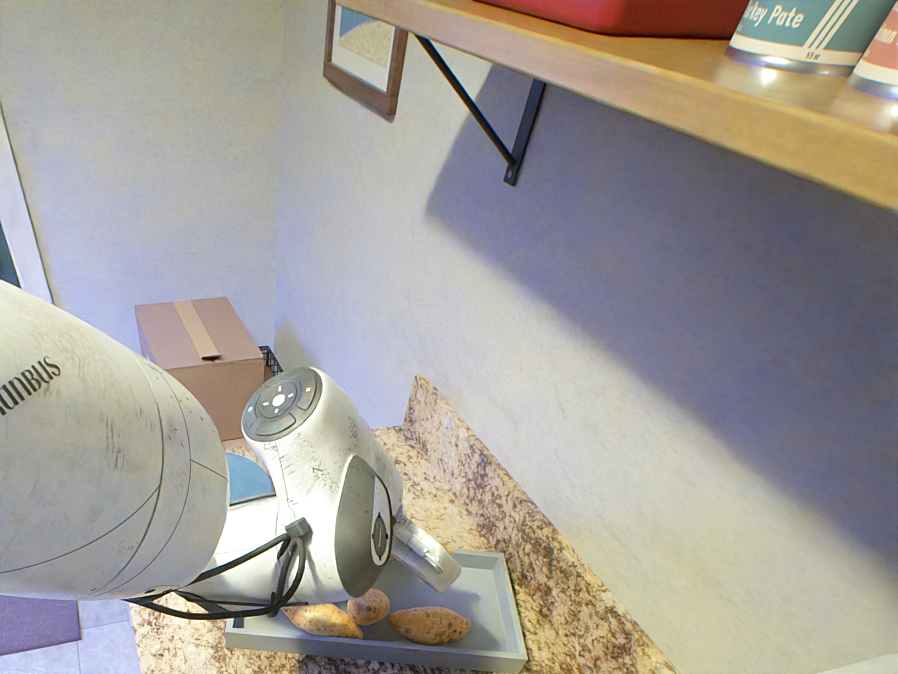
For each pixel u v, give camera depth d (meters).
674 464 0.578
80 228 1.434
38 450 0.160
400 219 0.965
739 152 0.268
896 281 0.391
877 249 0.397
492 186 0.741
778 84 0.280
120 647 1.834
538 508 0.780
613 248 0.592
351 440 0.419
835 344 0.431
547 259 0.679
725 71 0.298
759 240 0.464
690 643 0.604
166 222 1.476
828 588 0.470
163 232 1.492
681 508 0.581
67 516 0.177
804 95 0.264
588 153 0.596
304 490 0.400
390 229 1.002
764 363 0.480
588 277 0.629
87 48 1.189
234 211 1.500
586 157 0.600
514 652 0.726
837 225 0.415
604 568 0.695
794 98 0.258
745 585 0.535
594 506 0.690
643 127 0.535
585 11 0.369
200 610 0.773
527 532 0.789
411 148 0.892
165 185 1.413
